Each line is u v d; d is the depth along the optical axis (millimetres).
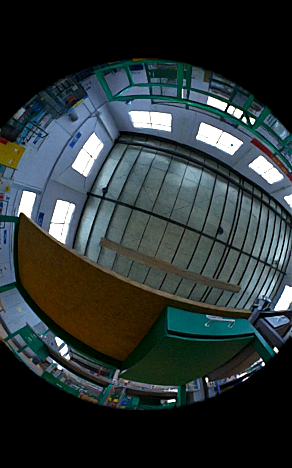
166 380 224
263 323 233
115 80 1838
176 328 247
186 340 215
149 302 384
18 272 556
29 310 2744
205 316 326
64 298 454
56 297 466
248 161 5256
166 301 375
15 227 493
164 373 226
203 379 230
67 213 7465
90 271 418
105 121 5454
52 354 667
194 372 204
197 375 200
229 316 331
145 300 387
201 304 369
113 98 452
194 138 6360
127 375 255
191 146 7494
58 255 446
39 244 474
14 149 1359
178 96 351
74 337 471
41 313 482
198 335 224
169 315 306
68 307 453
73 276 434
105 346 431
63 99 1501
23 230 514
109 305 410
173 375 219
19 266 552
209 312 349
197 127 5056
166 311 332
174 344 220
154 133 7411
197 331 238
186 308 364
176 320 285
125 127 7271
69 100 1158
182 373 213
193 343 211
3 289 339
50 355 657
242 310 336
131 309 396
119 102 4123
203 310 353
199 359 205
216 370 249
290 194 3730
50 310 492
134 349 392
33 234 485
